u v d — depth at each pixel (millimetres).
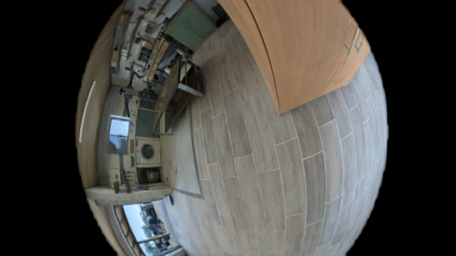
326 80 262
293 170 575
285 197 572
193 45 1432
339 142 363
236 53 966
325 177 407
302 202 481
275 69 216
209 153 1042
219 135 983
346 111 318
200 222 1079
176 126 1591
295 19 75
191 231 1235
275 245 490
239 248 686
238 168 831
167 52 1641
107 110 873
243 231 710
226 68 1025
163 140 2043
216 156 982
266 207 642
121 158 1246
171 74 1004
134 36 612
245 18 90
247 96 845
